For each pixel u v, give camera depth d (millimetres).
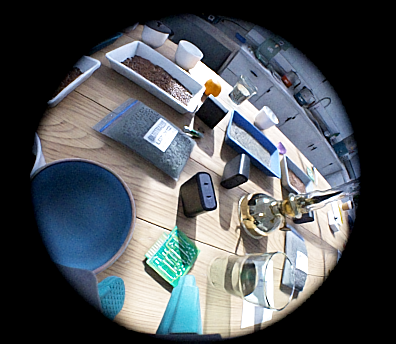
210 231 277
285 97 1518
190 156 323
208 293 228
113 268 177
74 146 205
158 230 228
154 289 192
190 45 427
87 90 248
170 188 267
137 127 246
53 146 187
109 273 172
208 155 355
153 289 191
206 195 223
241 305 249
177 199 266
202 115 374
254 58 1319
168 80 366
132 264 191
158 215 237
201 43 1718
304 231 478
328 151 1901
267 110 560
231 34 1337
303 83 1731
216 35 1209
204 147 359
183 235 238
